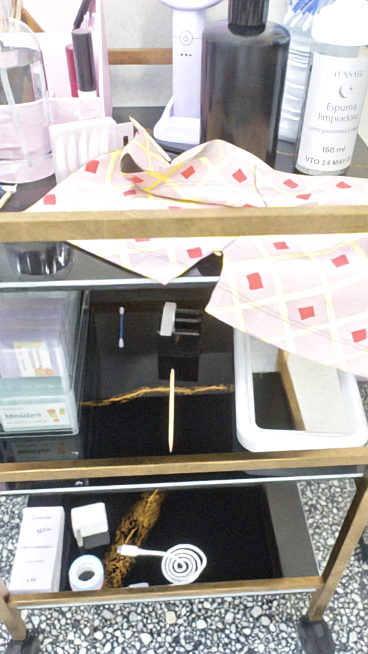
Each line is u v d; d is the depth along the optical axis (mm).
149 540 758
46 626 790
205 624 794
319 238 387
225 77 400
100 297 730
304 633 748
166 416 578
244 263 359
